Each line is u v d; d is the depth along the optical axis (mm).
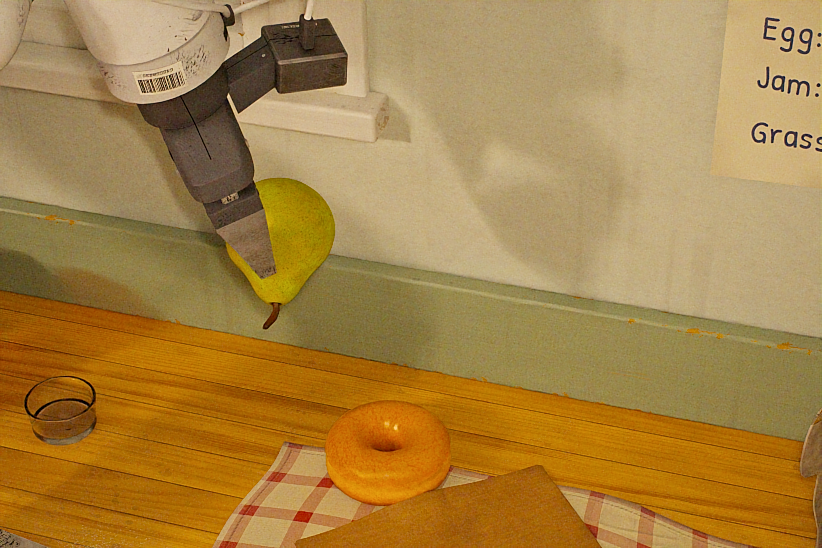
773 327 1275
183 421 1336
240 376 1379
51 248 1428
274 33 1001
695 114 1191
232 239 1005
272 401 1353
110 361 1397
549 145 1243
